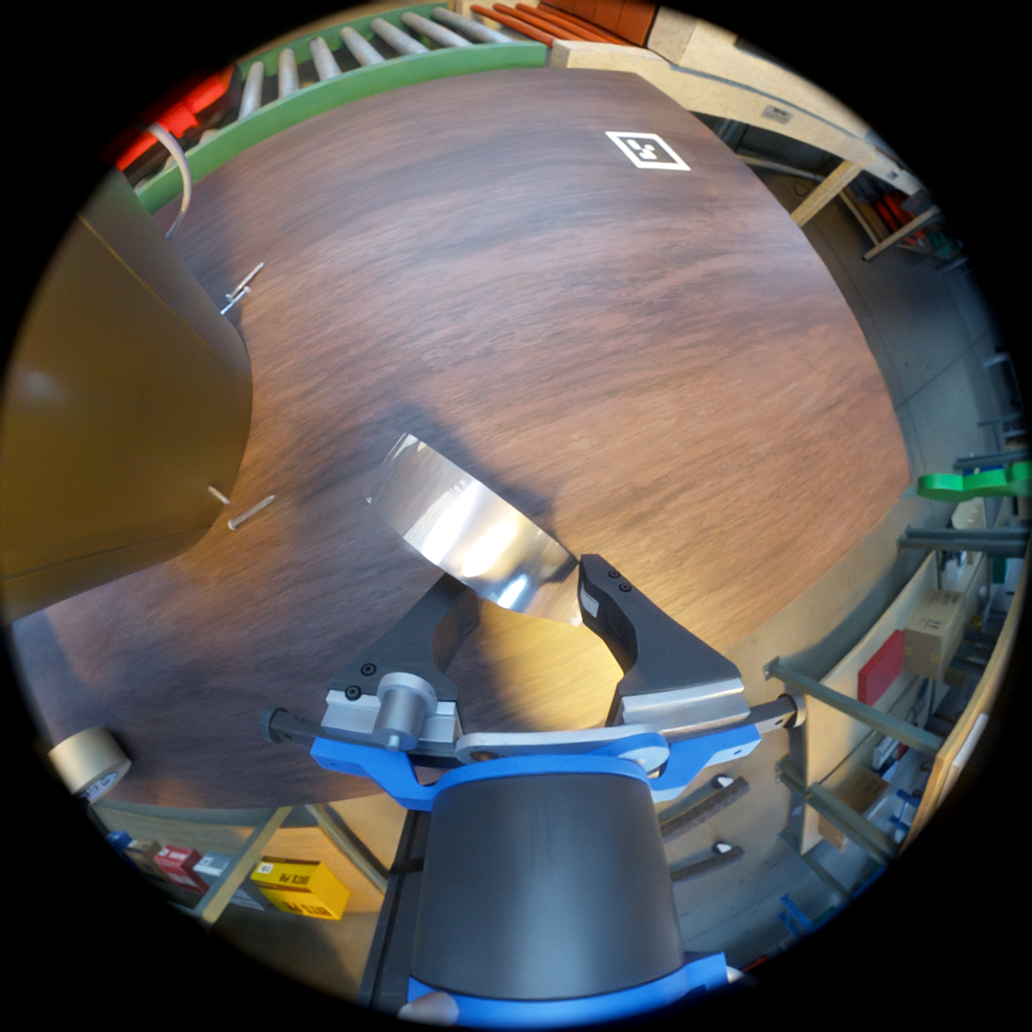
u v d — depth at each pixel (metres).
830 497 0.238
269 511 0.213
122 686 0.193
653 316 0.234
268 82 0.348
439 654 0.121
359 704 0.087
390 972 0.092
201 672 0.203
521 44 0.228
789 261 0.249
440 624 0.121
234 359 0.185
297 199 0.223
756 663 1.039
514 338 0.227
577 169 0.238
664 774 0.070
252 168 0.222
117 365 0.080
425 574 0.218
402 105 0.234
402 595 0.216
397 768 0.075
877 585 1.093
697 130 0.256
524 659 0.219
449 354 0.224
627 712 0.086
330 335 0.220
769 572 0.231
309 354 0.219
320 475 0.216
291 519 0.214
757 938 0.980
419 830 0.258
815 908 1.017
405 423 0.221
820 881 1.027
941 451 1.182
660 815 0.997
